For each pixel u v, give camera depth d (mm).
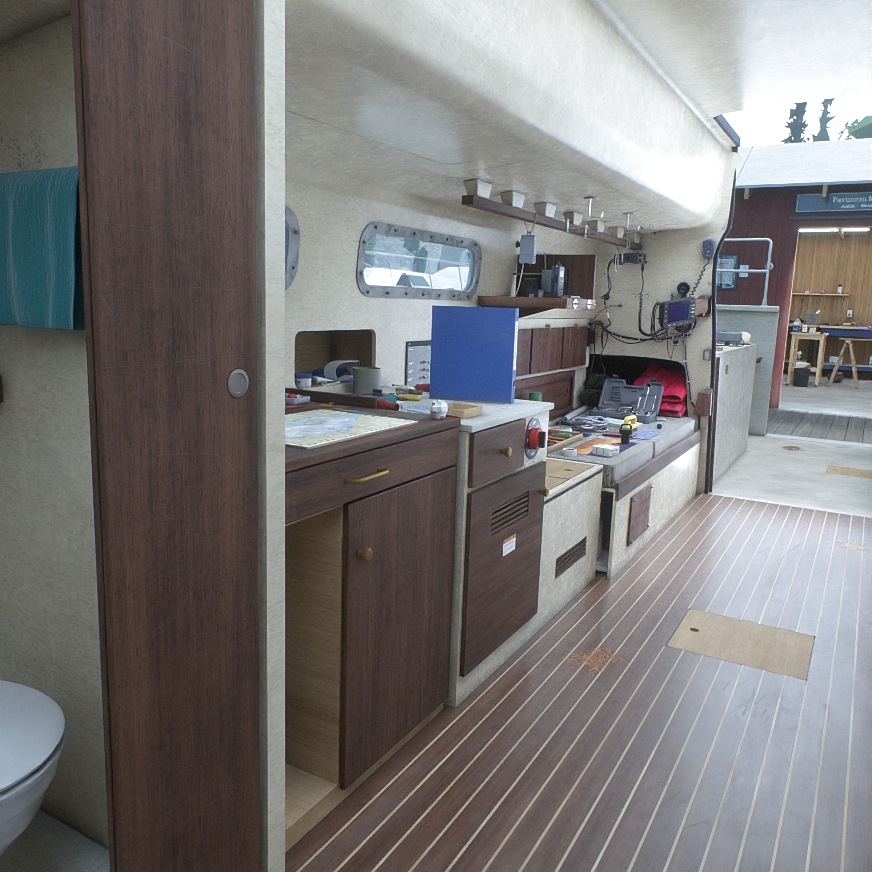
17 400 1373
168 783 1003
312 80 1520
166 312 911
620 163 2627
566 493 2740
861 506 4501
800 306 13898
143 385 896
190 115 907
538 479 2442
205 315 962
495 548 2206
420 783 1788
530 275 3552
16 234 1164
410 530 1811
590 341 4662
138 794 963
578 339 4494
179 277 921
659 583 3136
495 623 2270
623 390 4560
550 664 2400
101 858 1384
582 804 1733
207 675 1039
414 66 1518
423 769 1842
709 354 4368
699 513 4227
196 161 922
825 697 2252
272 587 1135
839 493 4807
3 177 1185
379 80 1542
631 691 2249
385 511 1704
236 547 1057
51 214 1130
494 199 2946
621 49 2355
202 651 1026
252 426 1056
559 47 1967
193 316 946
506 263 3492
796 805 1755
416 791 1759
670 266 4327
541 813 1698
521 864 1542
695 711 2149
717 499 4551
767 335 6785
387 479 1696
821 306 13730
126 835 954
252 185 1003
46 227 1147
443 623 2020
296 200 2198
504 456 2186
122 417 877
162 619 962
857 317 13472
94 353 853
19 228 1161
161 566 950
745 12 2215
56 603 1397
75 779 1443
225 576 1046
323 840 1591
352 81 1539
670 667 2407
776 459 5839
